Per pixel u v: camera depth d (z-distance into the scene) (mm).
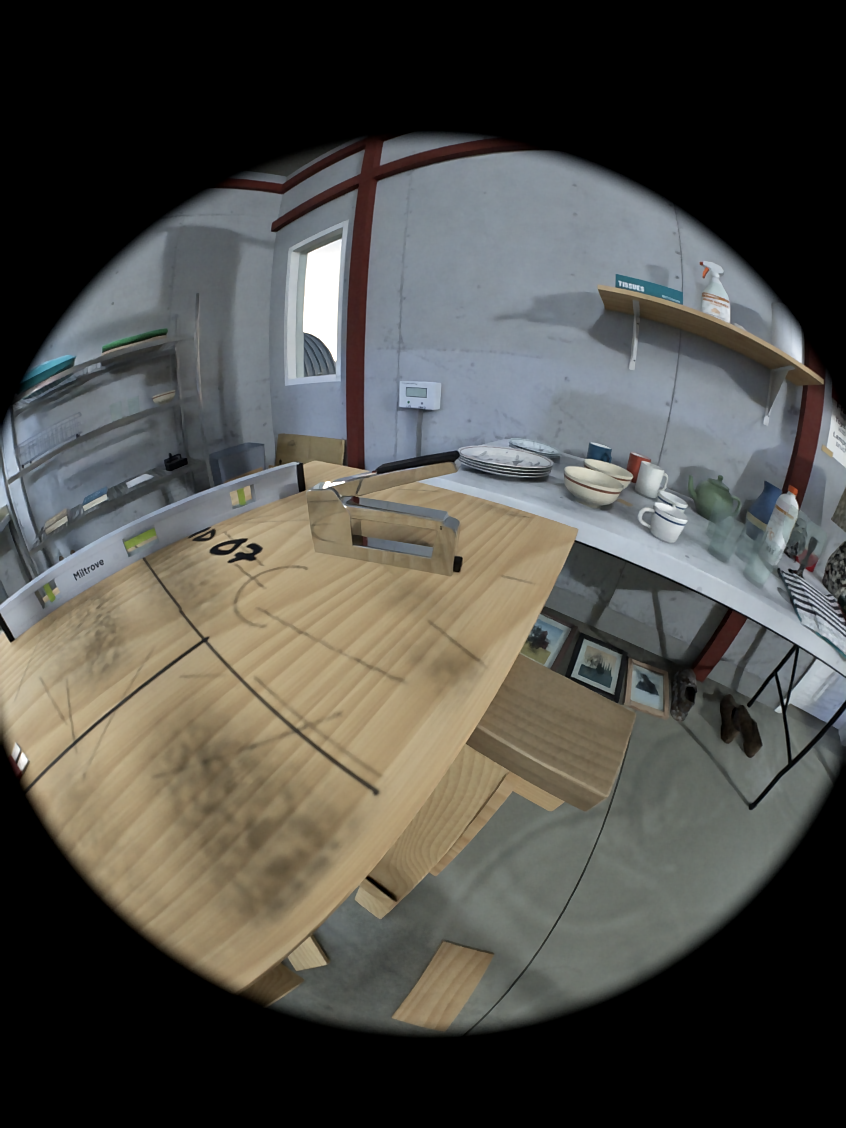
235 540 405
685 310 472
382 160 587
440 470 294
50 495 872
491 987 318
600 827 698
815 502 545
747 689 1008
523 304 914
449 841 285
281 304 1489
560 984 288
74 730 141
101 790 115
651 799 741
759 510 636
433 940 455
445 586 343
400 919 505
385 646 270
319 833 143
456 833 276
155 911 64
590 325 830
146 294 792
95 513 974
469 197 663
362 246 995
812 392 353
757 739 772
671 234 385
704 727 932
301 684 231
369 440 1686
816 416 385
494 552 406
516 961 383
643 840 629
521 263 803
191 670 226
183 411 1474
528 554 407
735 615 928
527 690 252
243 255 1112
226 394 1674
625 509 689
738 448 717
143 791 131
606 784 180
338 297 1286
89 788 111
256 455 1813
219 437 1787
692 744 881
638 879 524
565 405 1061
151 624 261
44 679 163
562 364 979
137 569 339
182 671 223
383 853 140
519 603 325
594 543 600
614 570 1261
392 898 407
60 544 1023
